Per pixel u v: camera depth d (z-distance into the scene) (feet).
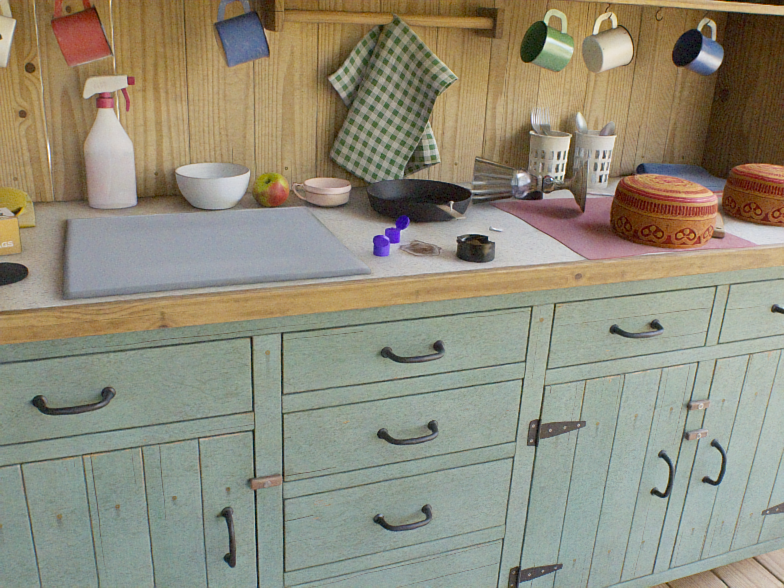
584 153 6.150
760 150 6.361
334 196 5.222
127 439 3.880
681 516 5.718
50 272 3.873
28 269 3.899
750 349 5.329
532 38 5.543
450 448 4.662
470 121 6.021
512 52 5.941
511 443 4.828
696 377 5.229
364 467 4.482
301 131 5.568
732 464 5.713
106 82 4.778
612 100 6.421
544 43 5.282
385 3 5.455
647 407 5.156
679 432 5.365
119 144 4.891
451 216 4.748
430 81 5.221
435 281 4.089
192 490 4.121
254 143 5.490
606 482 5.276
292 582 4.593
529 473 4.976
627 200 4.819
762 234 5.181
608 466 5.232
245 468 4.192
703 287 4.967
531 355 4.632
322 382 4.174
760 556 6.612
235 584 4.447
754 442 5.716
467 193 5.360
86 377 3.689
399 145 5.500
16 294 3.580
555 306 4.569
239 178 5.033
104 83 4.774
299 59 5.379
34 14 4.695
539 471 5.002
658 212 4.690
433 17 5.347
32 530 3.869
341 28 5.407
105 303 3.529
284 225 4.745
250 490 4.254
